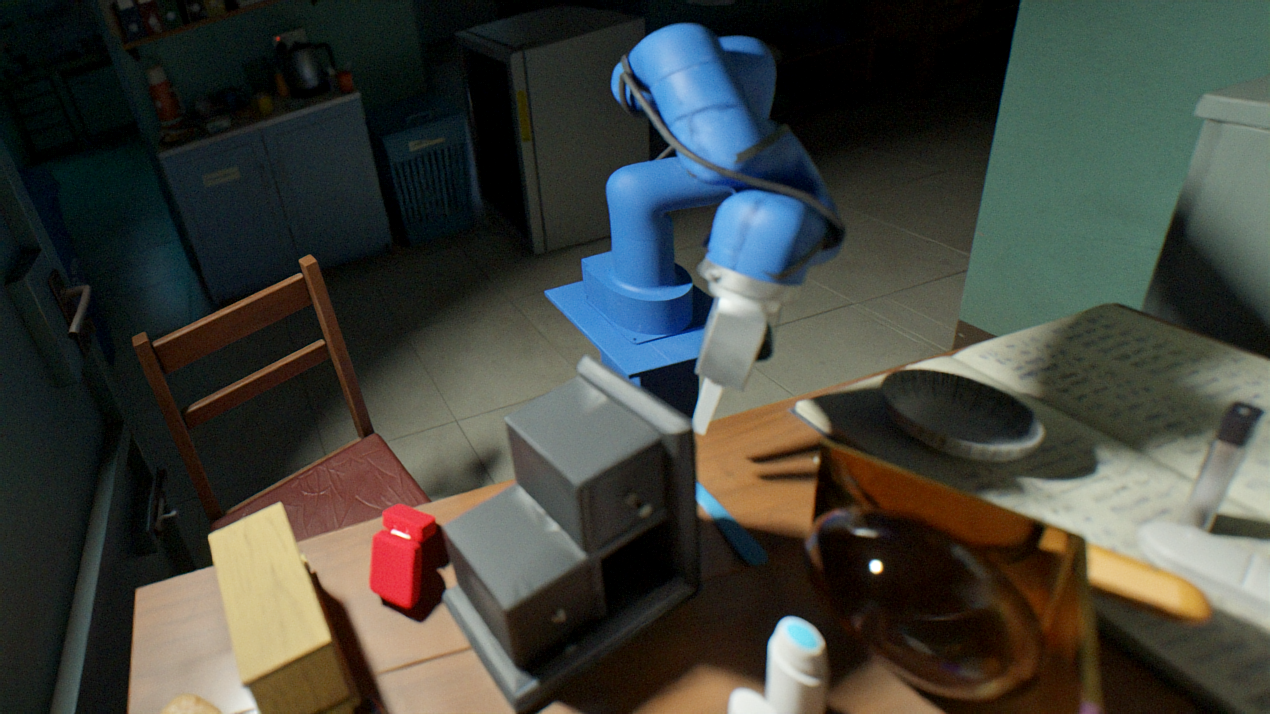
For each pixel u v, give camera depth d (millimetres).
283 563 578
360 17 2479
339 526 1006
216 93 2541
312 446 1695
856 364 1450
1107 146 1035
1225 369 588
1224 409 558
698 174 619
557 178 2055
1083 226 1098
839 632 506
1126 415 576
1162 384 592
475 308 2021
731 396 1468
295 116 2184
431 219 2427
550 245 2155
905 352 1442
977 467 573
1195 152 655
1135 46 969
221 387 2028
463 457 1527
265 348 2147
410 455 1577
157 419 1976
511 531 555
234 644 525
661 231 838
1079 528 511
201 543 1520
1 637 635
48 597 741
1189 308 684
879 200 1934
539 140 2001
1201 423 553
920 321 1505
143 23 2187
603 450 508
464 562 554
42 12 5445
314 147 2243
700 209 2153
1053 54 1066
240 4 2145
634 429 518
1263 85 615
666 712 492
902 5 2390
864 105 2456
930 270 1635
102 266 3140
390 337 2012
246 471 1682
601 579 533
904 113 2326
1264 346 639
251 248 2373
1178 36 923
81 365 962
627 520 525
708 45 632
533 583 510
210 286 2423
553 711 513
